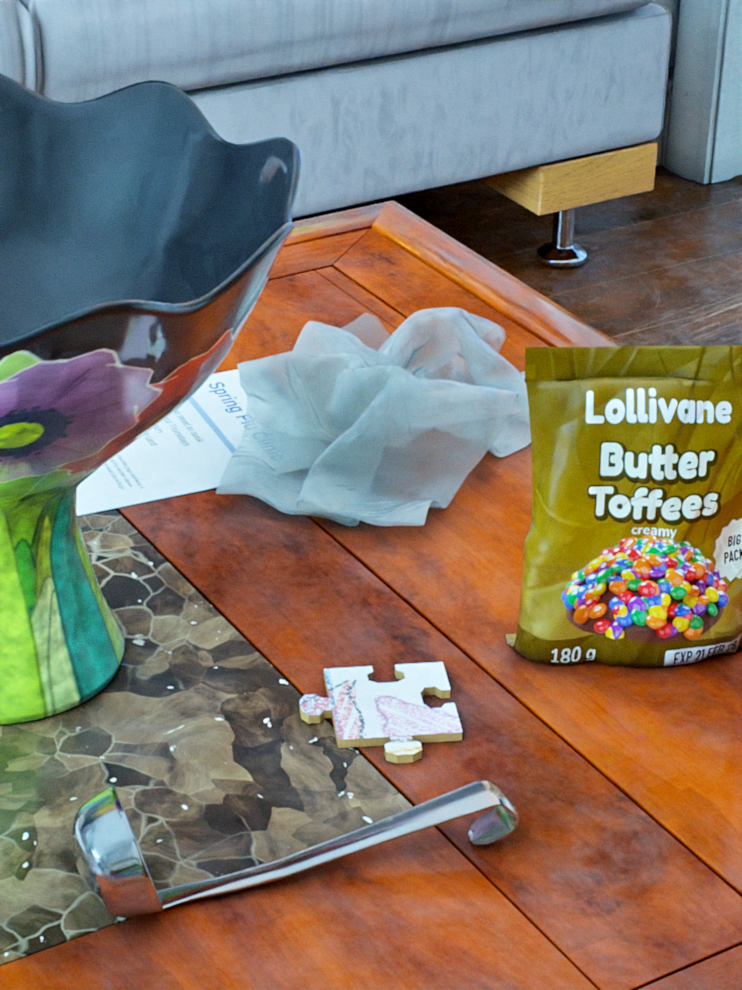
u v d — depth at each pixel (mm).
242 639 1151
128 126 1124
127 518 1256
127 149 1124
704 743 1079
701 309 2633
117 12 2194
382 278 1547
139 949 943
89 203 1132
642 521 1090
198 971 932
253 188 1066
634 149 2655
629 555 1098
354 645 1148
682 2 2907
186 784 1044
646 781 1052
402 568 1214
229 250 1070
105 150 1129
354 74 2391
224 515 1260
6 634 1071
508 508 1273
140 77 2240
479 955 944
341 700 1096
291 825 1018
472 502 1278
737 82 2924
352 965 937
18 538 1054
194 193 1101
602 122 2600
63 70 2187
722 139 2954
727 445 1083
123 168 1125
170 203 1111
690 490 1086
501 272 1567
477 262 1574
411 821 989
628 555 1099
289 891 978
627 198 2929
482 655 1142
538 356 1070
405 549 1232
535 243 2793
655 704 1107
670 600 1110
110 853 926
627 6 2525
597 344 1462
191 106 1108
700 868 997
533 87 2522
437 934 955
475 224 2843
